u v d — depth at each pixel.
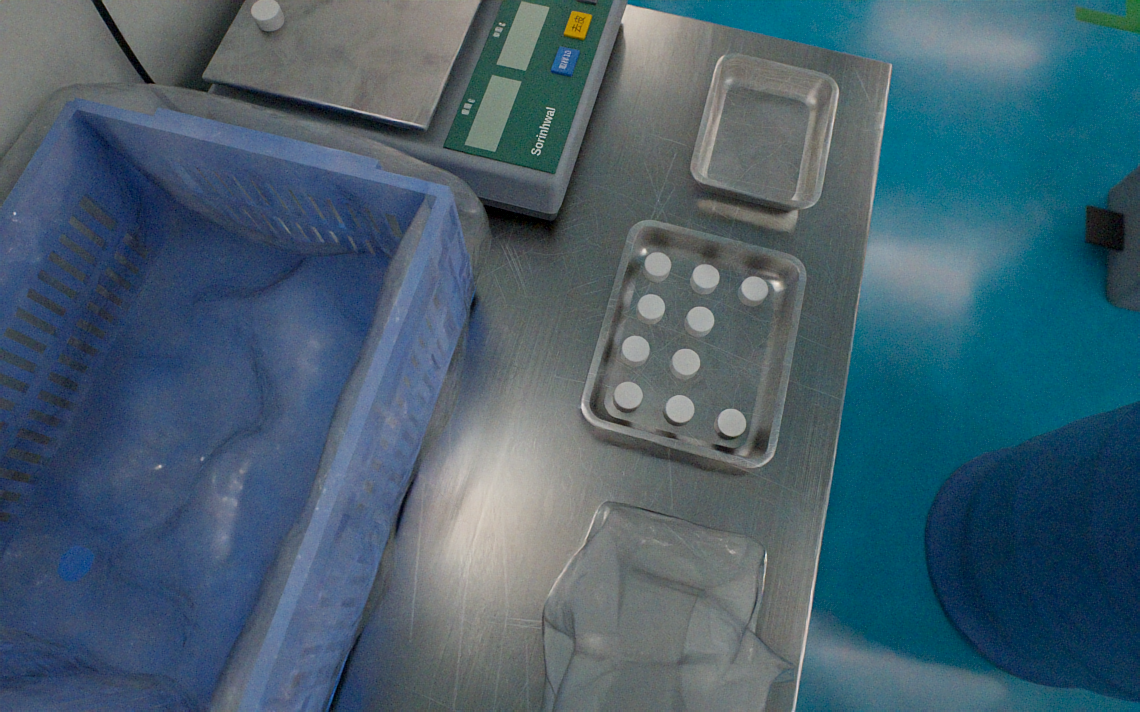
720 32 0.756
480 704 0.536
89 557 0.555
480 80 0.624
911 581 1.335
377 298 0.633
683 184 0.692
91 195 0.549
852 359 1.484
